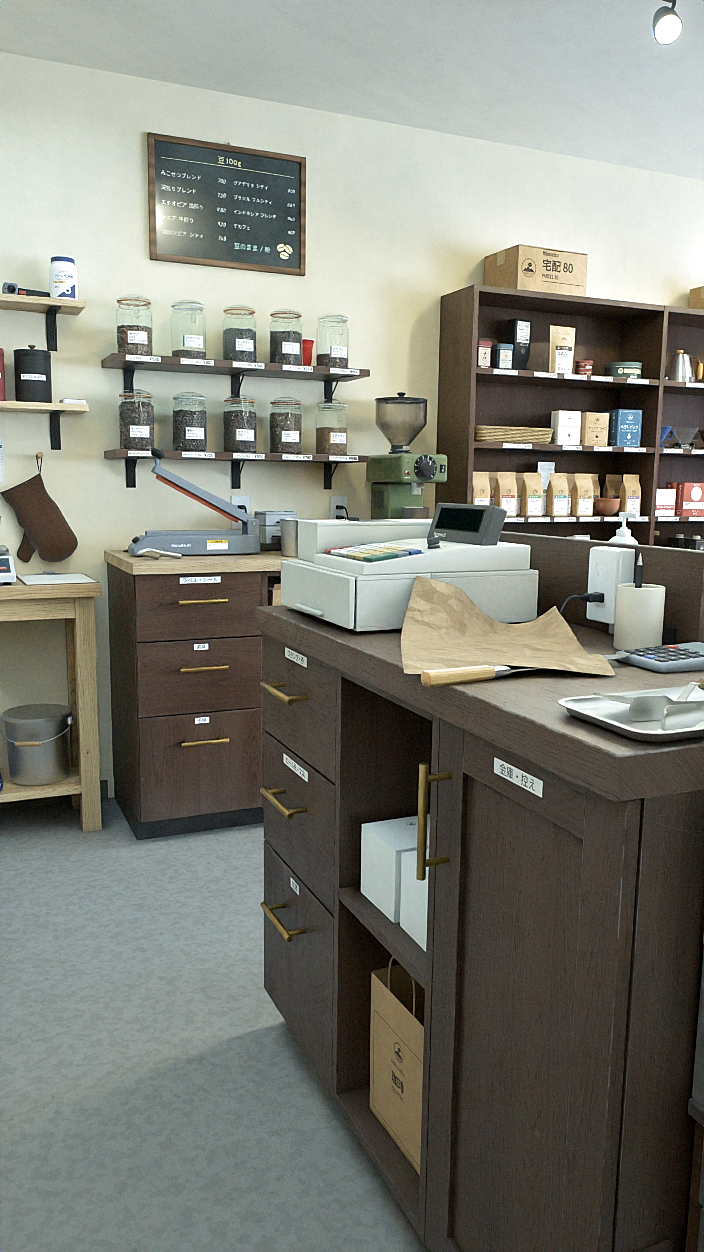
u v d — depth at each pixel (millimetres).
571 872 961
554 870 988
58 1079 1782
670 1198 967
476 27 2678
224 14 2621
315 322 3399
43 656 3193
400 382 3569
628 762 854
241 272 3265
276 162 3243
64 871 2726
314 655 1544
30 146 2941
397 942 1360
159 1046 1890
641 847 878
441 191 3518
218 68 2965
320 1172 1551
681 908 910
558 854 980
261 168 3226
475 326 3380
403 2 2543
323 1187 1518
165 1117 1680
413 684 1218
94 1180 1527
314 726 1603
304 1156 1587
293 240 3309
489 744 1080
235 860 2820
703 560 1355
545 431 3596
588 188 3770
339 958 1560
